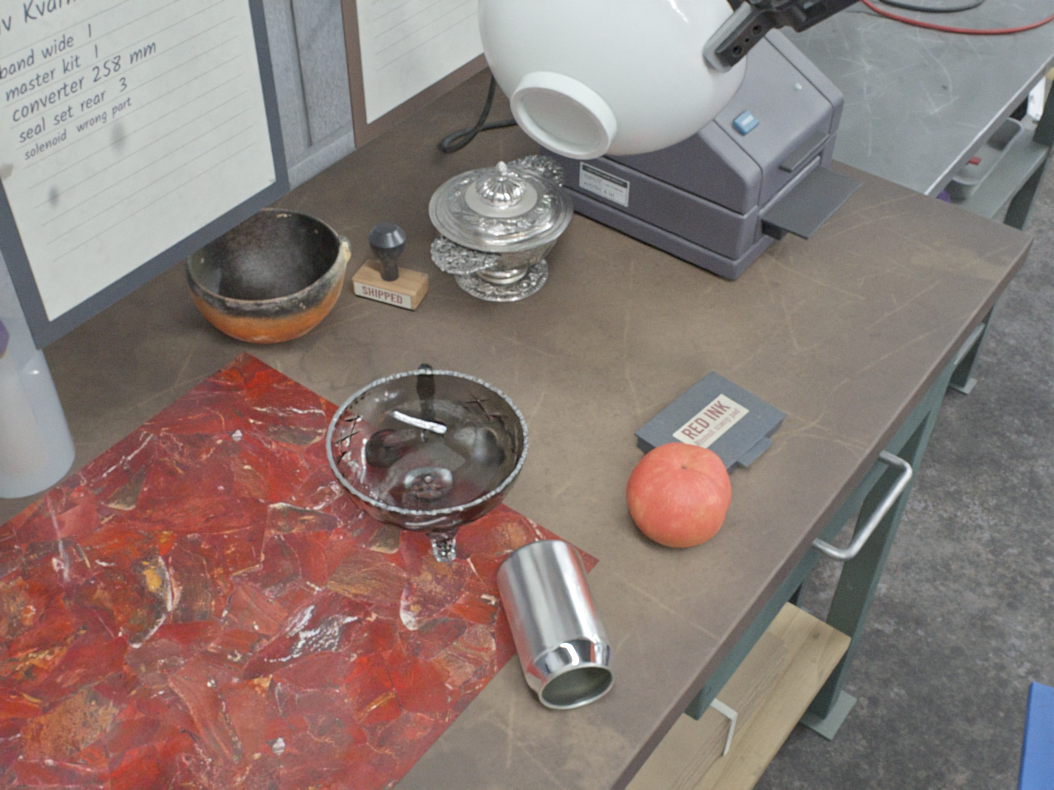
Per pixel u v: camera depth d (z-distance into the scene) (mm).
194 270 1140
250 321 1089
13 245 739
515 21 731
